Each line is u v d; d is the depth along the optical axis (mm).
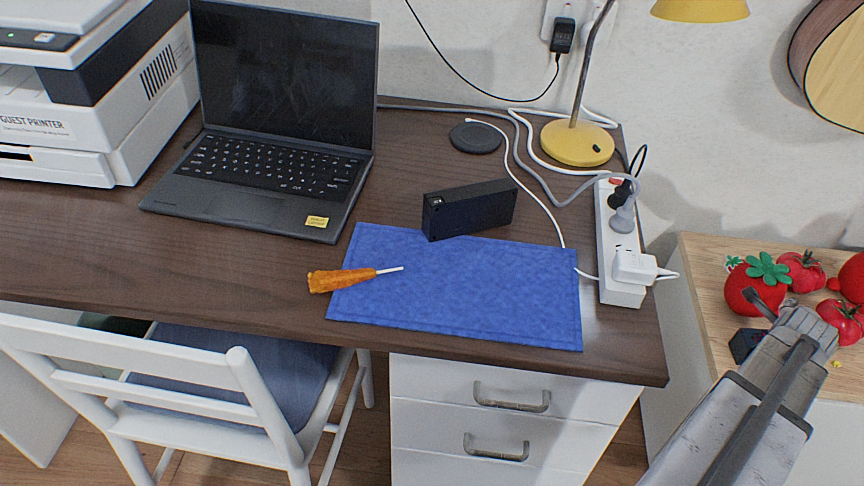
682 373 1156
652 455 1261
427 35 997
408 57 1058
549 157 990
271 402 692
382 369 1518
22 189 842
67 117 752
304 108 911
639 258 740
